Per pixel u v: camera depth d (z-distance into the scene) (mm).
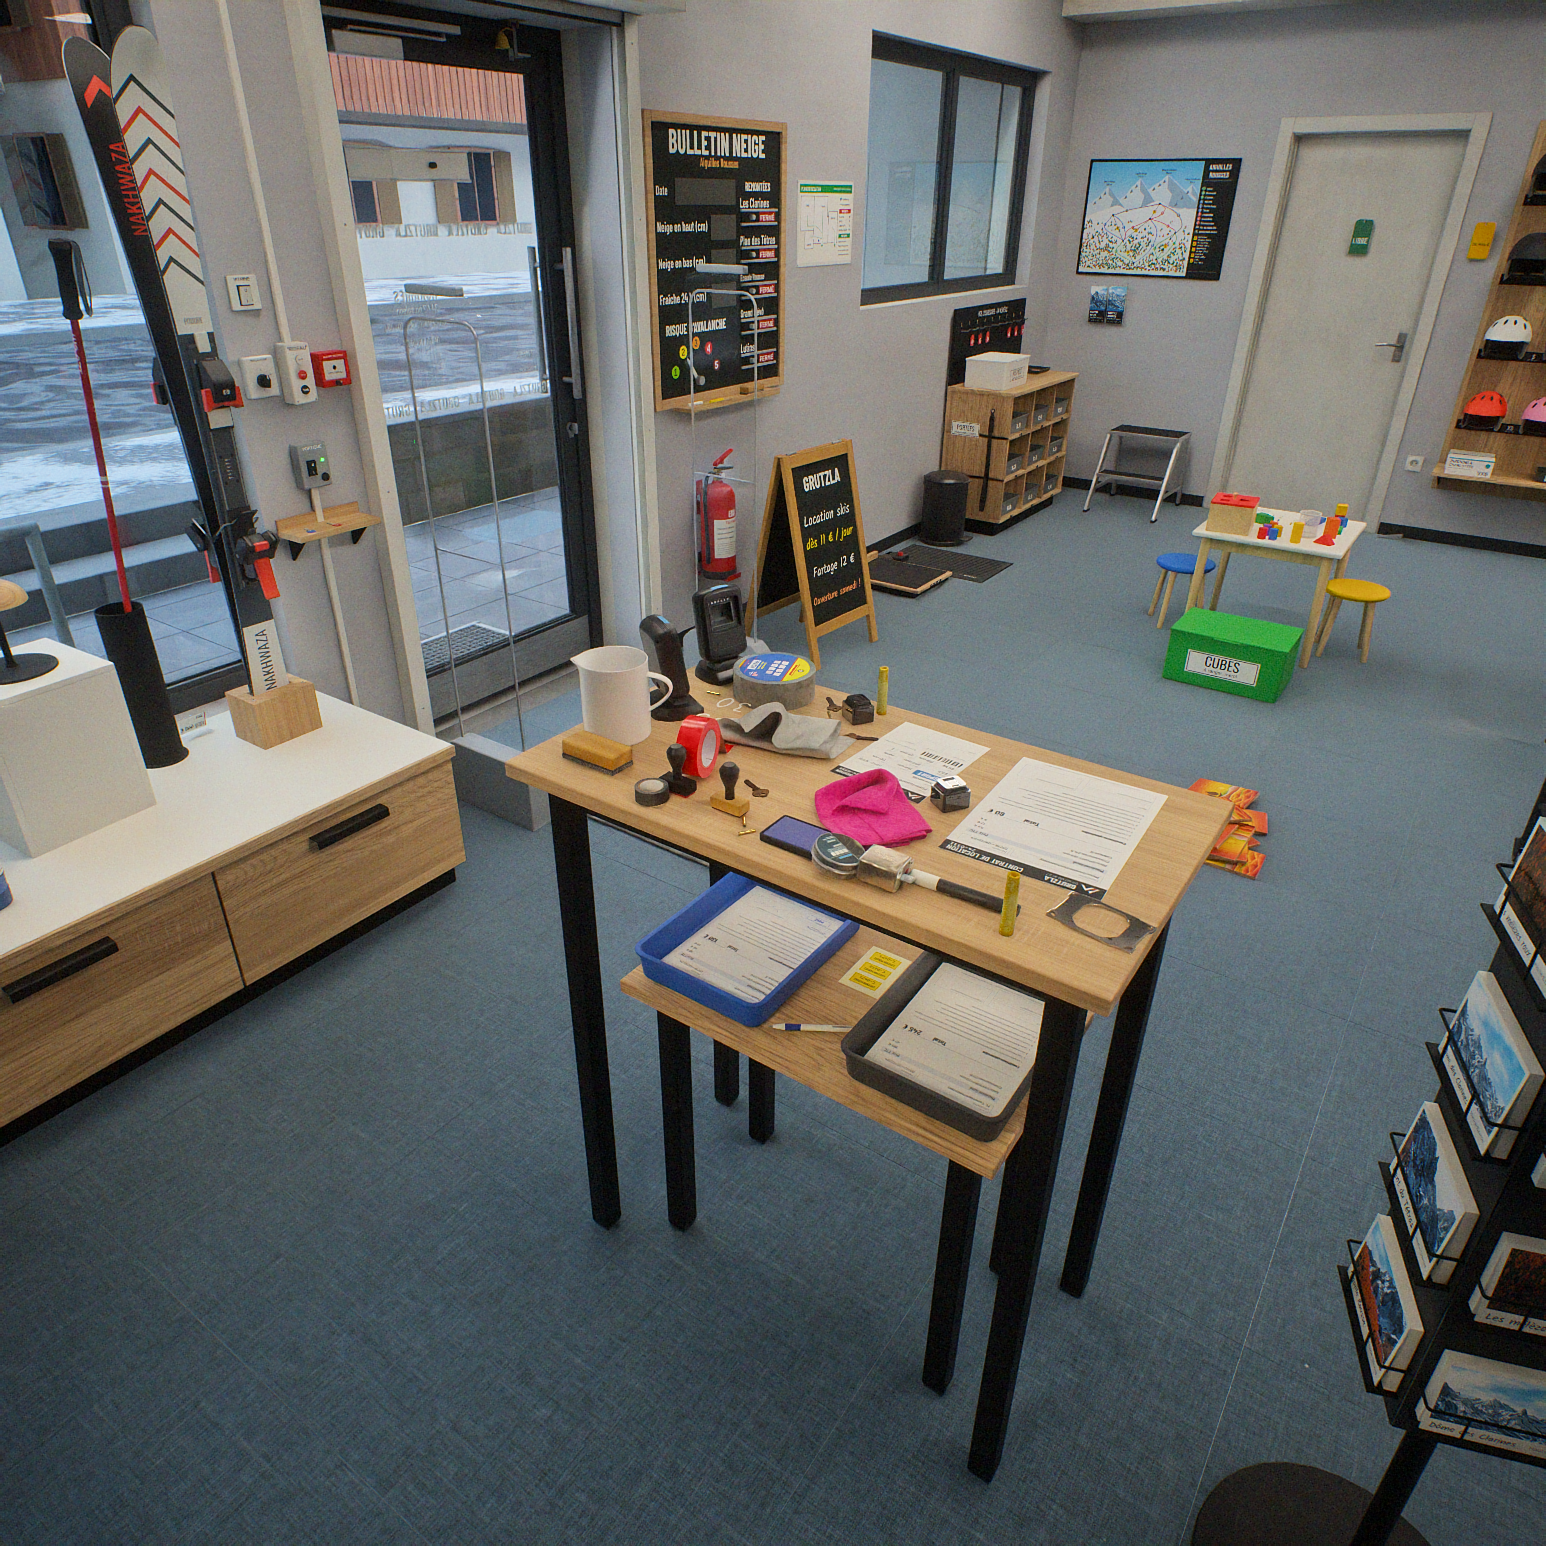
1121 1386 1758
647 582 4275
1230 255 6156
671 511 4309
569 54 3514
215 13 2467
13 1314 1855
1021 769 1534
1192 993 2629
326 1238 1995
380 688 3376
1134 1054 1620
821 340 4843
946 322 5765
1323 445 6339
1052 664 4475
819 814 1412
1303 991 2639
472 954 2741
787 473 4110
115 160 2263
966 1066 1552
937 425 6013
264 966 2521
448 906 2925
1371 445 6198
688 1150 1926
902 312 5358
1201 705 4124
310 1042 2453
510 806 3298
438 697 3876
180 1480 1619
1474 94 5290
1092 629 4842
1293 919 2903
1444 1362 1095
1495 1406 1094
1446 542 6084
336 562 3123
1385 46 5413
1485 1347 1085
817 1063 1571
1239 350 6306
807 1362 1790
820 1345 1817
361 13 2927
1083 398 6940
